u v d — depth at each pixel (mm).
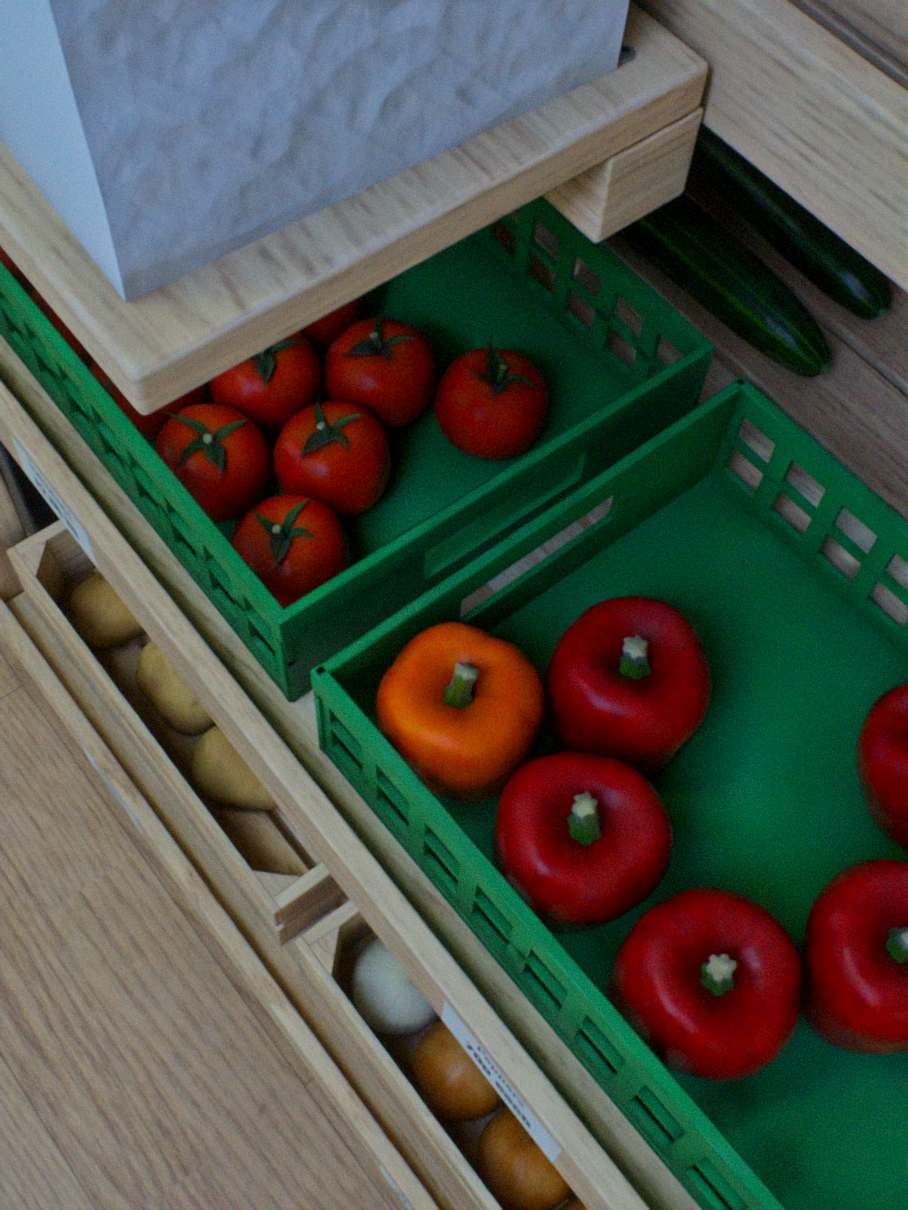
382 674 697
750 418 747
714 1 441
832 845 702
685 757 723
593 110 436
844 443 835
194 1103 1154
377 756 633
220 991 1201
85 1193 1116
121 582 761
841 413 847
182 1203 1115
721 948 593
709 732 730
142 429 782
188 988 1201
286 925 1030
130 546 756
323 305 409
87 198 368
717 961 572
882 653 758
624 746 651
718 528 794
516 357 791
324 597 668
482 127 427
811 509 753
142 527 787
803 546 777
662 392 750
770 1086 642
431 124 412
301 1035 1008
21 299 751
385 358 779
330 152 394
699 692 653
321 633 699
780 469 754
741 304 845
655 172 478
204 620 759
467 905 660
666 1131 630
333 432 761
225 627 757
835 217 449
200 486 745
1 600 1178
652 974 578
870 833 706
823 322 892
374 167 411
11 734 1312
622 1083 612
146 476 747
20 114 390
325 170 399
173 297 392
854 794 716
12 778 1291
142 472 749
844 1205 617
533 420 780
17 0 345
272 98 365
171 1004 1194
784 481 762
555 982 621
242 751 737
